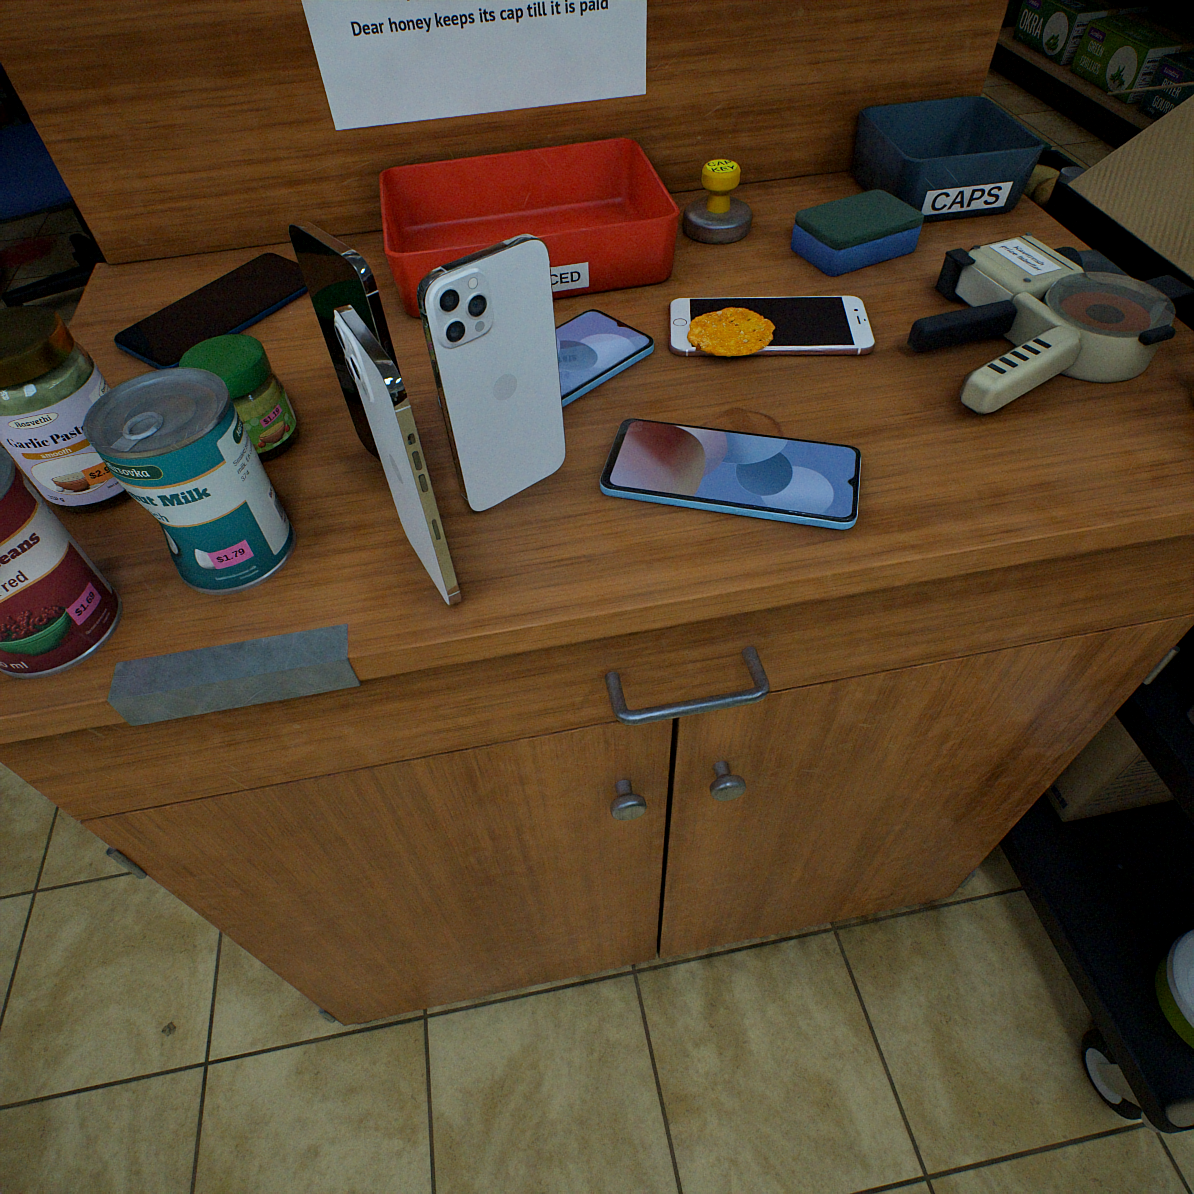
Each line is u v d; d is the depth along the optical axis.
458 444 0.463
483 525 0.504
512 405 0.471
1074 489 0.502
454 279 0.393
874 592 0.515
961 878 1.060
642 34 0.683
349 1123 1.045
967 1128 1.013
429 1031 1.111
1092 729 0.756
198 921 1.222
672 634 0.508
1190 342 0.597
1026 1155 0.993
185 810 0.560
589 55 0.688
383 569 0.483
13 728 0.434
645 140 0.750
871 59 0.733
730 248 0.718
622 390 0.588
